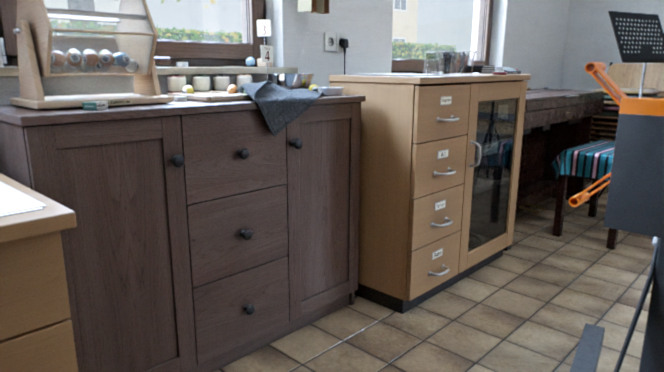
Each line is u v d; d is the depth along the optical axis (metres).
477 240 2.580
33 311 0.781
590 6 4.071
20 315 0.768
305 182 1.739
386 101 1.853
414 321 1.938
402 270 1.935
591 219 3.241
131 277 1.329
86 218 1.219
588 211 3.300
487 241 2.508
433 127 1.858
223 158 1.468
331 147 1.804
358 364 1.658
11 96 1.402
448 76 1.858
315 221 1.808
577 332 1.861
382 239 1.979
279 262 1.701
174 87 1.663
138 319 1.364
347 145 1.865
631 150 0.721
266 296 1.683
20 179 1.177
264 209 1.614
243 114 1.493
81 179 1.195
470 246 2.494
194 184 1.412
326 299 1.912
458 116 1.975
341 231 1.922
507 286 2.250
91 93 1.555
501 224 2.582
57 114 1.117
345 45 2.273
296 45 2.119
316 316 1.935
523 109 2.402
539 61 3.932
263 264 1.653
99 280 1.268
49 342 0.806
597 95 3.327
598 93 3.336
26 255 0.760
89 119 1.167
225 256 1.532
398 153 1.855
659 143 0.696
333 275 1.931
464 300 2.114
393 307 2.019
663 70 3.633
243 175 1.531
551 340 1.806
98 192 1.230
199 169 1.415
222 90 1.790
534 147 3.594
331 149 1.806
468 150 2.078
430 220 1.952
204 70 1.757
